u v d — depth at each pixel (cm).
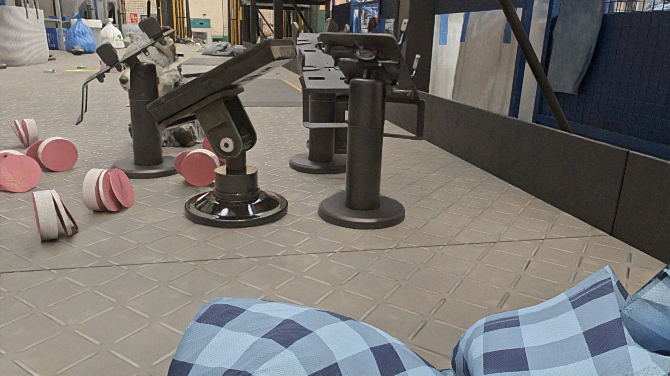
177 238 53.4
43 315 38.3
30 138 90.5
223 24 1641.1
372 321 38.8
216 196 60.0
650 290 17.1
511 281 46.0
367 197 59.6
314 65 76.2
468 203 67.6
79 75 239.1
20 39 281.0
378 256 50.4
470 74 349.9
